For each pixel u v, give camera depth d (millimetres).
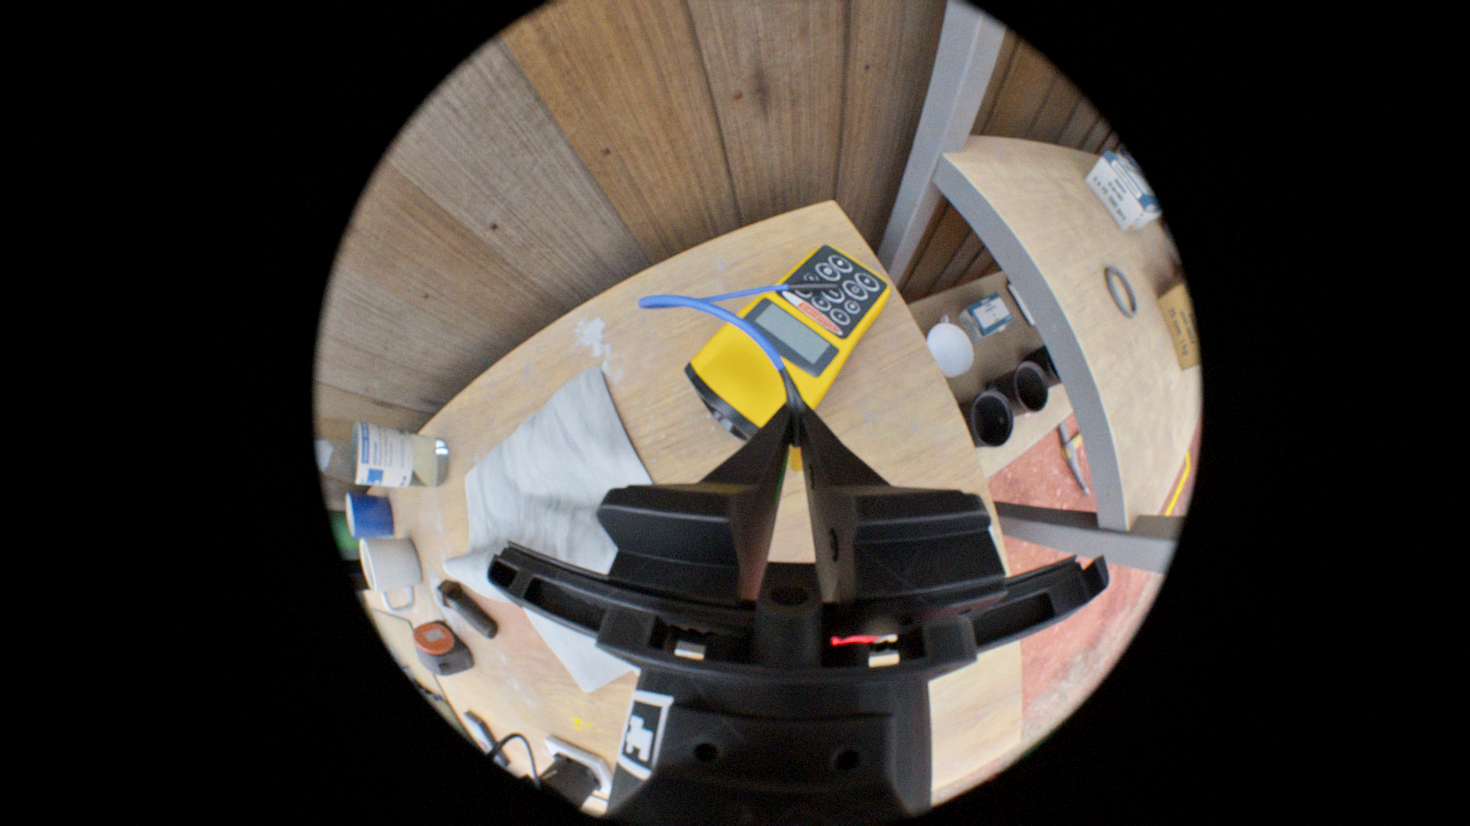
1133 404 112
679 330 232
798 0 77
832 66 134
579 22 56
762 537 82
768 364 174
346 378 125
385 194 62
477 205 128
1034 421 495
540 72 74
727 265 240
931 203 237
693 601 53
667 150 174
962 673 146
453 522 224
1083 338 130
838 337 179
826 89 155
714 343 180
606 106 120
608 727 162
